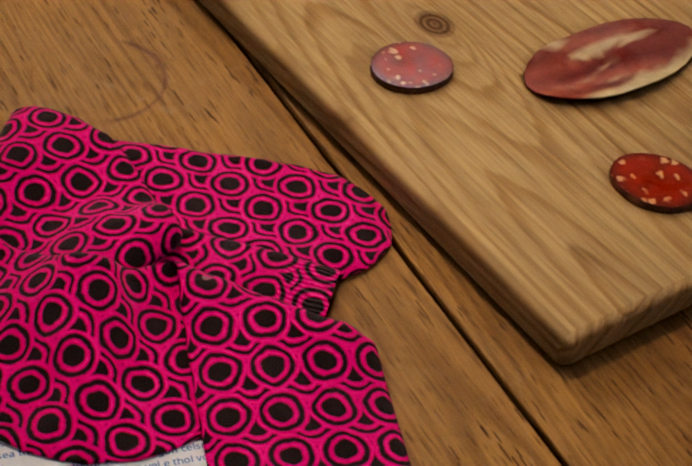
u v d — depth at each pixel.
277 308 0.589
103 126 0.678
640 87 0.693
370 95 0.680
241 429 0.559
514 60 0.708
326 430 0.563
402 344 0.601
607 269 0.615
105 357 0.566
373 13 0.724
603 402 0.589
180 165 0.658
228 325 0.584
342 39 0.708
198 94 0.699
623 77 0.702
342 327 0.588
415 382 0.587
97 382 0.561
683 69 0.714
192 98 0.697
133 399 0.564
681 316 0.625
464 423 0.575
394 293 0.620
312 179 0.660
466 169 0.650
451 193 0.639
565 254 0.619
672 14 0.745
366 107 0.674
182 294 0.589
